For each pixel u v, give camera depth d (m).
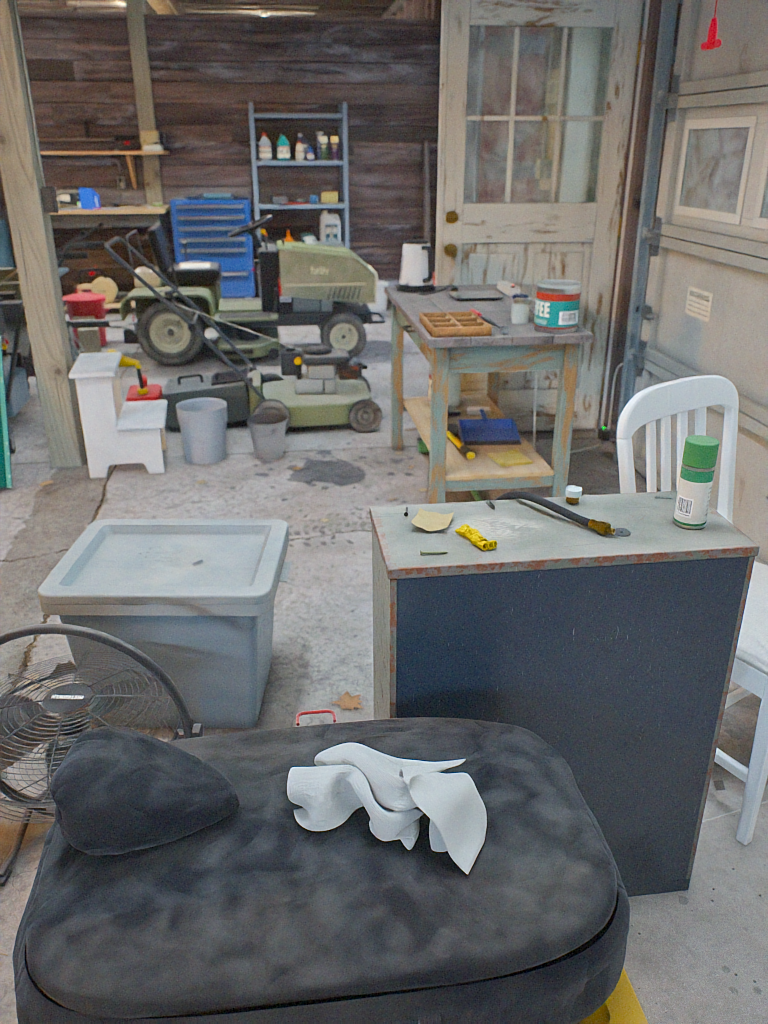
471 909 1.027
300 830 1.145
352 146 7.815
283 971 0.955
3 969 1.579
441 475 3.177
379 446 4.305
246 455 4.182
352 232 8.125
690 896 1.731
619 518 1.522
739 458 3.127
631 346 3.887
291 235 8.063
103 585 2.092
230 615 2.021
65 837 1.084
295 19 7.333
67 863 1.097
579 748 1.549
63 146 7.501
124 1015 0.921
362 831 1.139
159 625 2.065
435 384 3.029
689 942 1.632
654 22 3.667
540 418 4.475
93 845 1.062
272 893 1.042
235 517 3.488
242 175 7.792
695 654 1.496
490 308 3.461
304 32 7.392
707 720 1.563
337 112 7.684
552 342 2.989
